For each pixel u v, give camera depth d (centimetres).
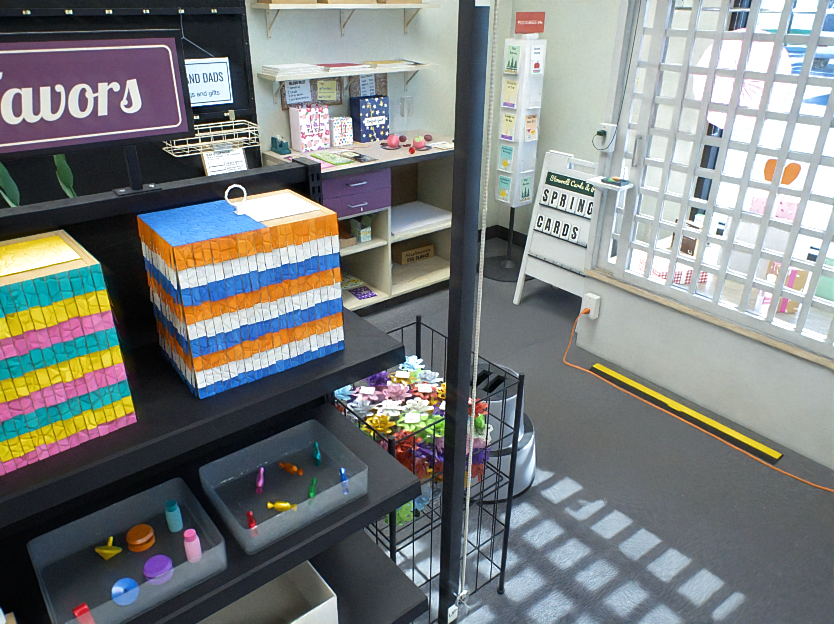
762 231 243.9
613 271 306.8
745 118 263.0
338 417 140.5
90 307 82.4
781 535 218.4
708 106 247.3
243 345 99.1
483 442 169.3
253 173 116.3
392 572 139.6
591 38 376.5
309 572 126.4
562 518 224.7
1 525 78.5
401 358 114.0
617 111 280.3
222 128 313.7
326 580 137.6
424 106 398.3
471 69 88.5
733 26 323.1
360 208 326.8
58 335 80.9
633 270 298.0
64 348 82.2
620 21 263.9
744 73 233.8
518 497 234.0
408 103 384.2
